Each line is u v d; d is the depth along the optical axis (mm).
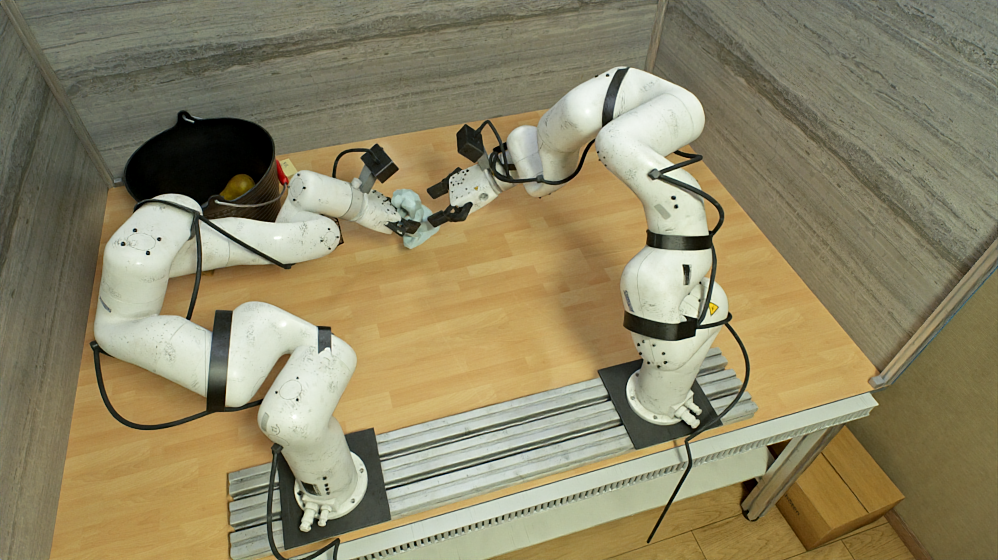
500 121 1911
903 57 1103
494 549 1572
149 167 1483
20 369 1107
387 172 1242
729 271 1500
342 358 929
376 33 1625
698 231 910
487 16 1677
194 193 1612
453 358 1339
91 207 1568
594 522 1616
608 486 1170
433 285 1475
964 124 1023
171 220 926
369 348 1357
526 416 1207
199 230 946
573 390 1239
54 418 1183
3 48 1299
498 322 1402
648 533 1829
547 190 1185
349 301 1444
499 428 1212
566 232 1591
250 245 1083
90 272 1480
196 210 963
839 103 1262
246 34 1535
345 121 1786
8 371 1071
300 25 1556
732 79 1573
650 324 924
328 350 921
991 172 997
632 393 1215
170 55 1521
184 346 857
